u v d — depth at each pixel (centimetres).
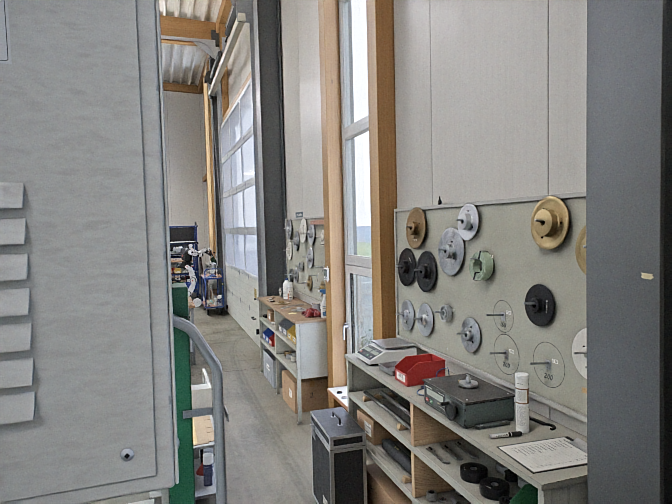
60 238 33.8
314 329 488.7
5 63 32.5
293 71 618.0
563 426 221.7
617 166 155.9
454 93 292.8
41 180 33.4
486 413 223.9
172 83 1667.9
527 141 237.4
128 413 35.6
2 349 32.4
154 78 35.5
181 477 172.1
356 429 319.2
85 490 35.1
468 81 279.5
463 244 281.2
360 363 329.6
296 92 609.2
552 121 222.2
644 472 151.6
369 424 333.4
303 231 577.6
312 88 548.5
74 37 33.7
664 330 162.6
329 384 486.1
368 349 339.2
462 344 288.2
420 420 264.6
